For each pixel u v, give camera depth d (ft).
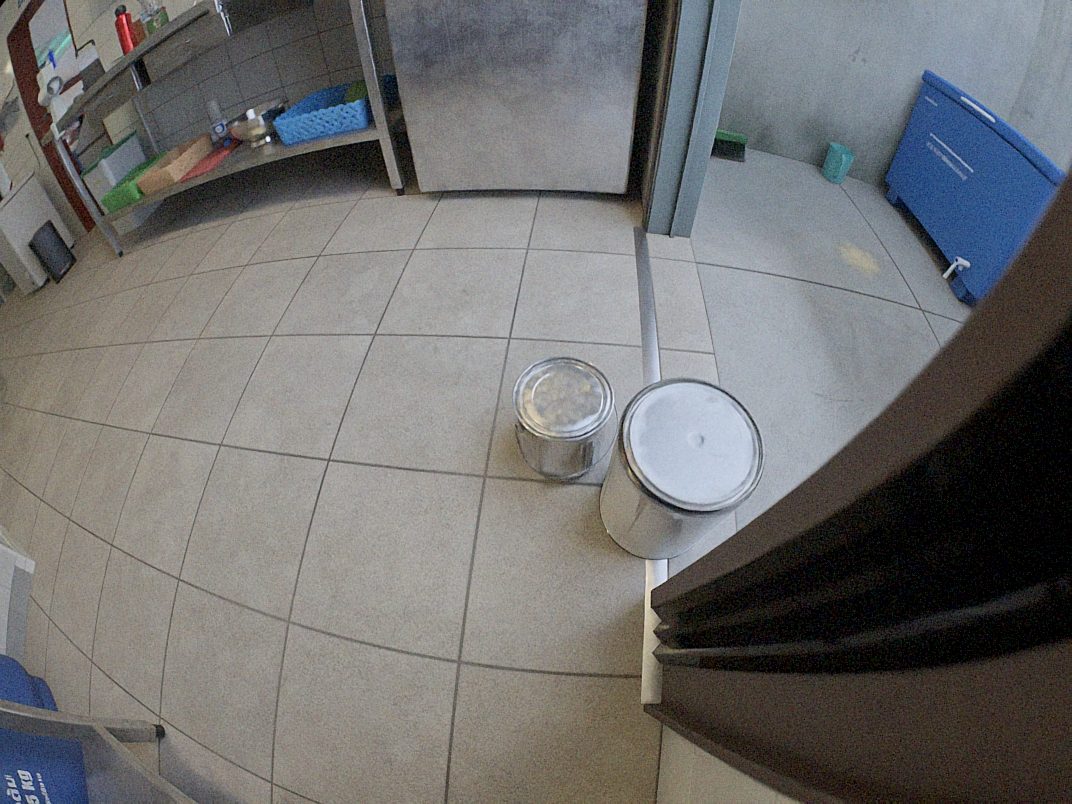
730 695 0.988
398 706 1.646
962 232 2.950
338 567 1.987
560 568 2.022
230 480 2.212
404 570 1.998
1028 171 1.695
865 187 4.436
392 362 2.665
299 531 2.075
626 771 1.504
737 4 1.595
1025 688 0.182
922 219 3.617
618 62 2.398
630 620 1.887
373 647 1.789
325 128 3.096
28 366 2.947
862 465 0.523
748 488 1.458
